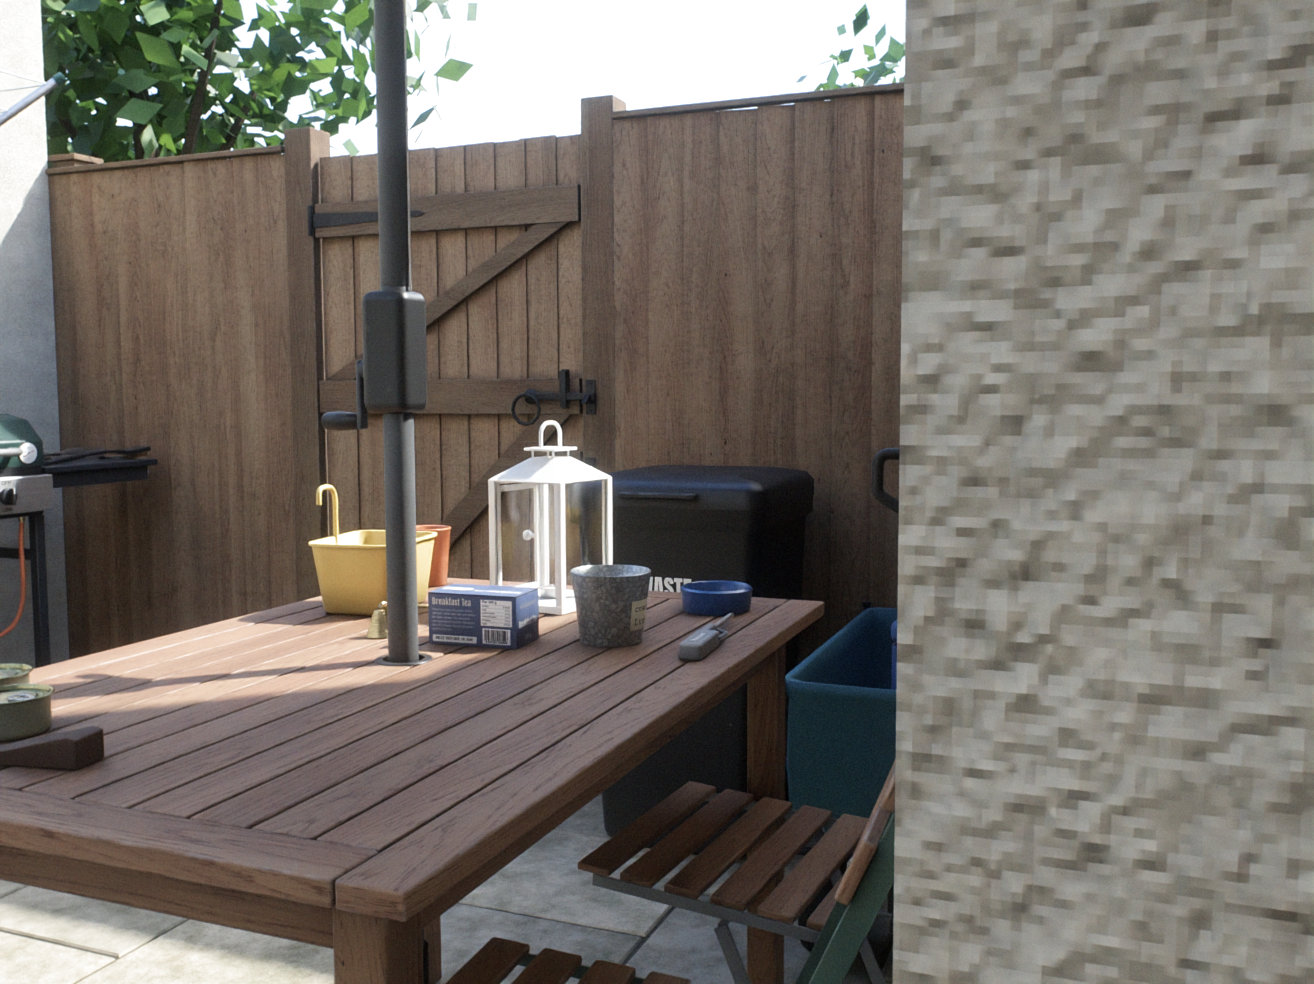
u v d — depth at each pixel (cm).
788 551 280.6
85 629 409.9
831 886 221.2
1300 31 7.5
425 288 350.3
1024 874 8.6
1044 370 8.3
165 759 109.9
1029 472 8.4
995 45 8.2
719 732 266.7
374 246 355.7
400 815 95.0
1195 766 8.1
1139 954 8.3
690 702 132.5
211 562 386.2
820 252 303.3
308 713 125.5
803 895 150.7
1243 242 7.7
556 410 334.2
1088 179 8.1
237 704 129.3
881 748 214.6
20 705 116.0
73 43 937.3
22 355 392.0
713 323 315.8
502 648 157.0
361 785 102.4
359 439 363.6
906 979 9.0
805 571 310.9
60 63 927.2
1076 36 8.0
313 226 360.0
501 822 93.2
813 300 304.8
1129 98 7.9
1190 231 7.9
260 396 373.9
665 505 261.1
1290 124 7.6
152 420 390.6
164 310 386.1
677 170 316.3
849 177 298.8
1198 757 8.1
